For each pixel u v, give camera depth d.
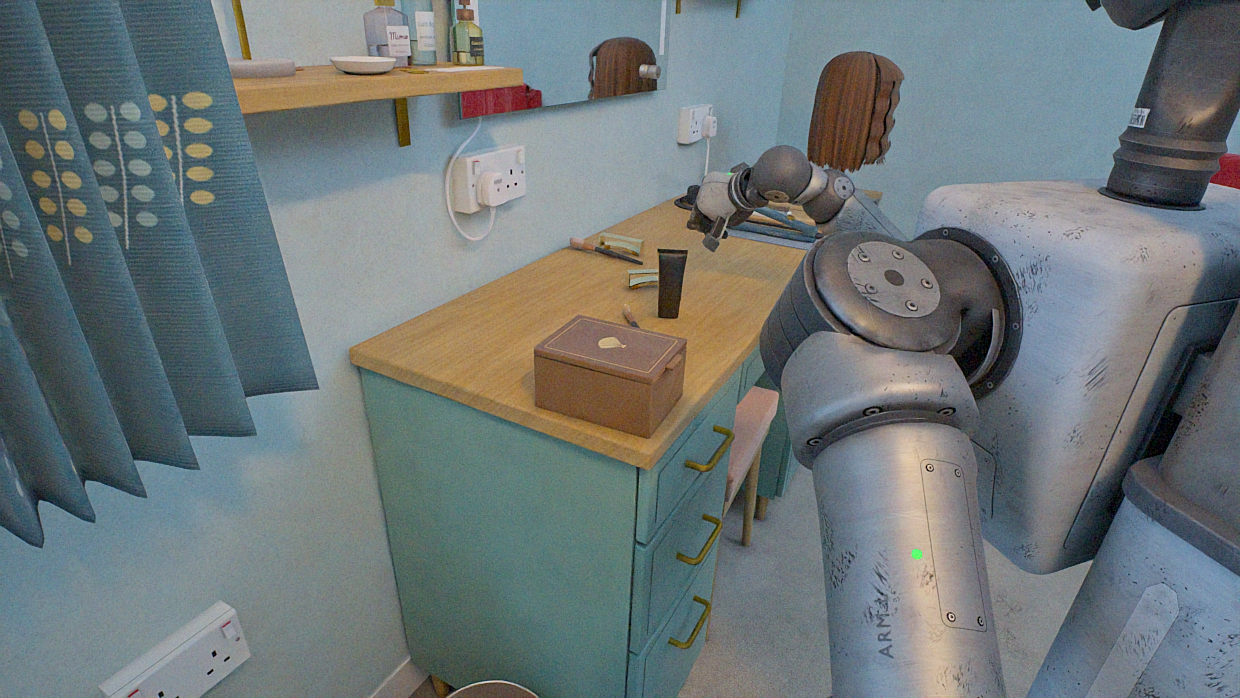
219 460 0.790
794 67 2.367
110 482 0.501
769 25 2.123
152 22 0.482
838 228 0.900
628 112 1.457
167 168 0.467
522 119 1.138
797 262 1.309
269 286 0.588
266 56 0.718
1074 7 1.927
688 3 1.581
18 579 0.628
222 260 0.570
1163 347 0.406
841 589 0.350
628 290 1.137
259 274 0.582
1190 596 0.384
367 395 0.947
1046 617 1.487
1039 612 1.500
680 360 0.750
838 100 1.664
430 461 0.935
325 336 0.884
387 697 1.190
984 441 0.478
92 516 0.462
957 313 0.424
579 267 1.231
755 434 1.318
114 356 0.490
